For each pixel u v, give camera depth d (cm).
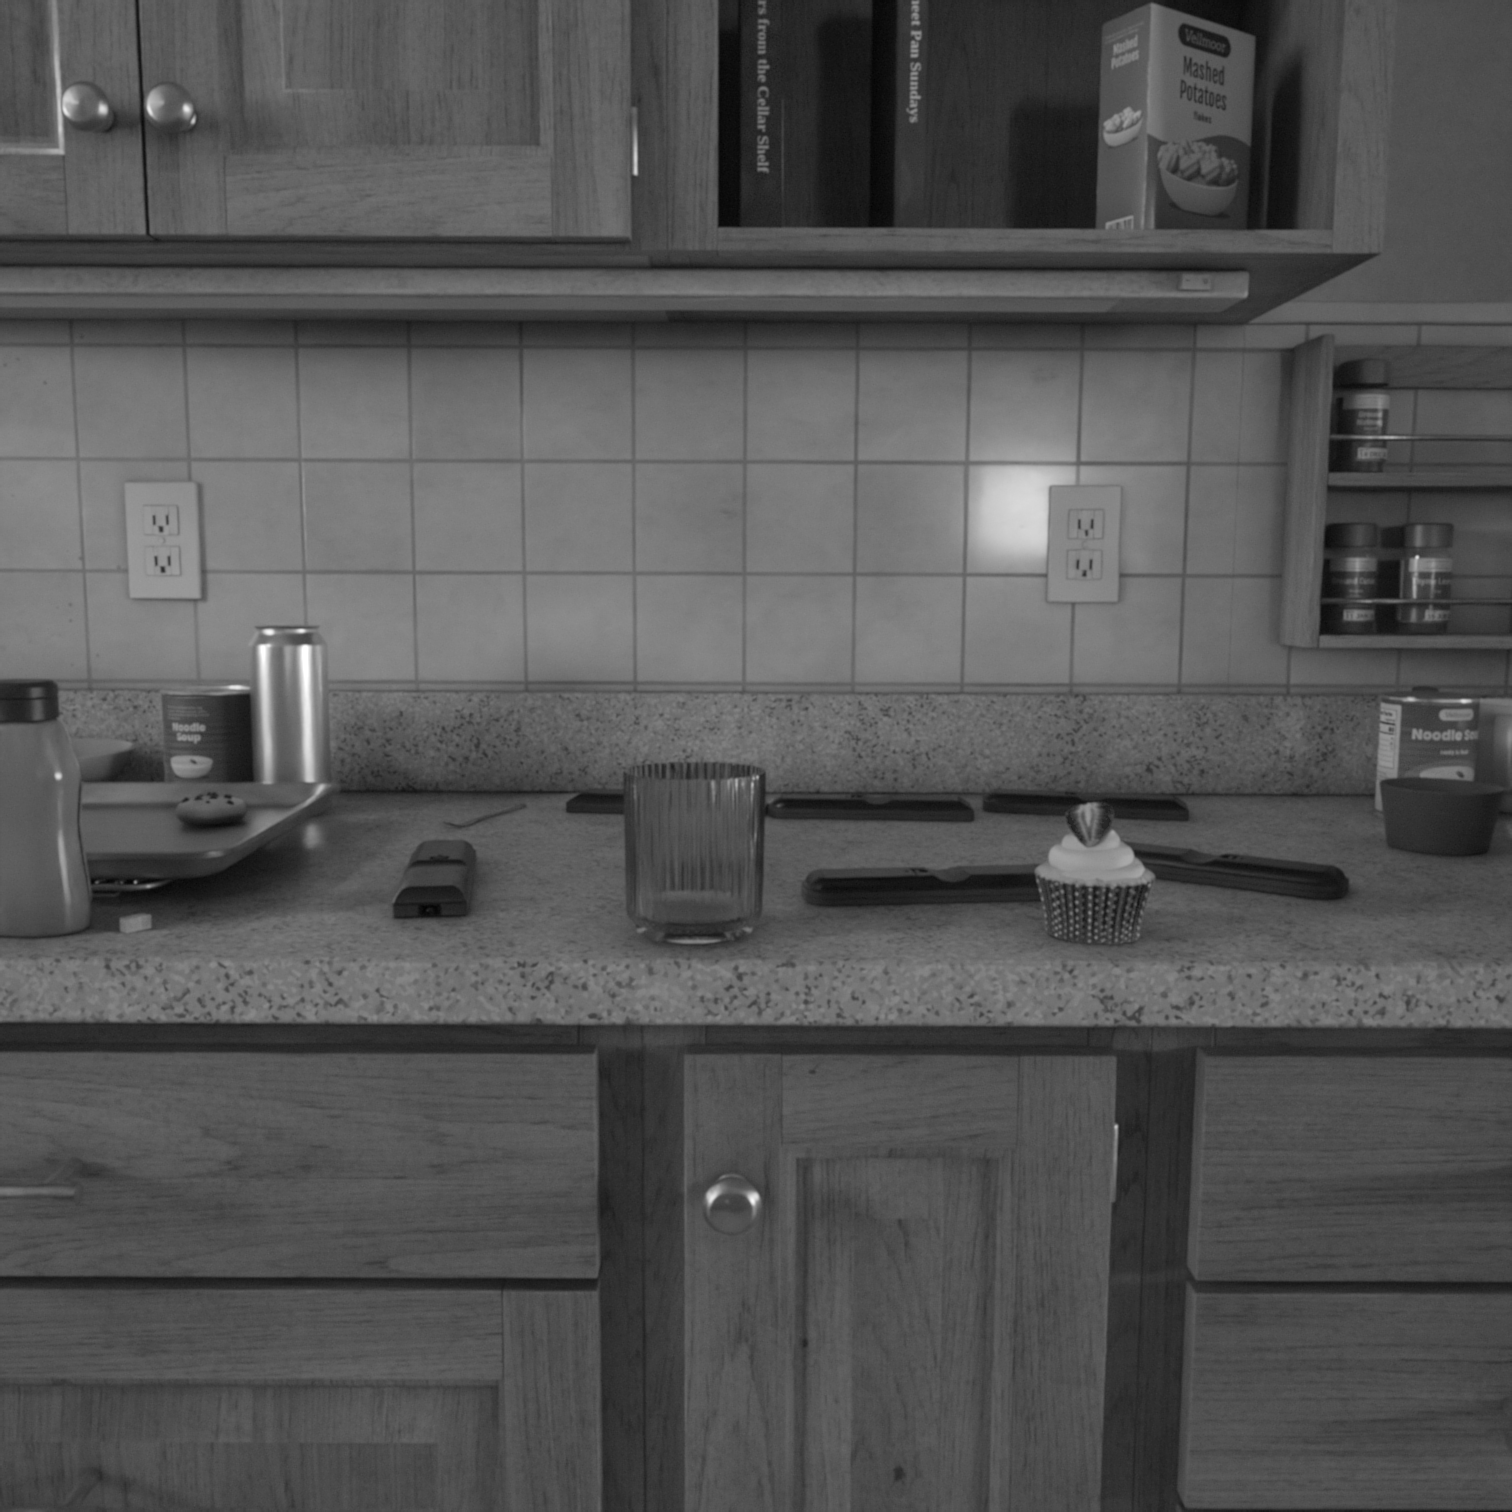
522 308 116.1
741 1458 85.2
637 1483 87.6
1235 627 138.5
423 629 138.5
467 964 78.4
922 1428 85.1
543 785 139.1
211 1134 82.6
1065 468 136.6
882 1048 83.2
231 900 92.5
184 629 138.5
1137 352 135.3
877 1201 83.5
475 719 138.3
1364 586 132.2
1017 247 105.5
